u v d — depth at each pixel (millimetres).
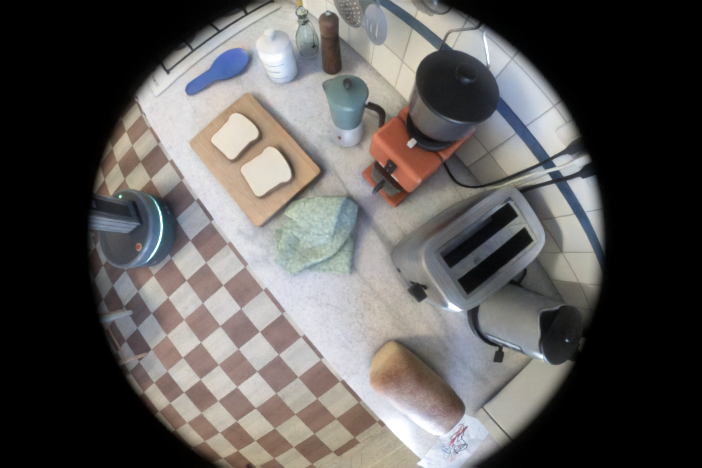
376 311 567
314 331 564
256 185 546
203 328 1459
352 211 535
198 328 1459
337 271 559
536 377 489
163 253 1394
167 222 1370
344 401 1438
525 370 534
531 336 373
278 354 1453
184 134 588
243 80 596
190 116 591
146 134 1523
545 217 458
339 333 564
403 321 566
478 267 449
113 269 1476
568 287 516
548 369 478
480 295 380
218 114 591
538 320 356
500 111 380
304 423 1431
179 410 1428
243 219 577
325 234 528
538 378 481
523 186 459
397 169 403
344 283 570
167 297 1468
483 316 512
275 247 570
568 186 354
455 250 456
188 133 588
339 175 582
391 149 383
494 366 560
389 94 593
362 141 587
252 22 599
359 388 558
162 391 1434
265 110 568
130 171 1510
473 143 503
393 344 519
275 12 608
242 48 601
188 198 1499
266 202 557
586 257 407
